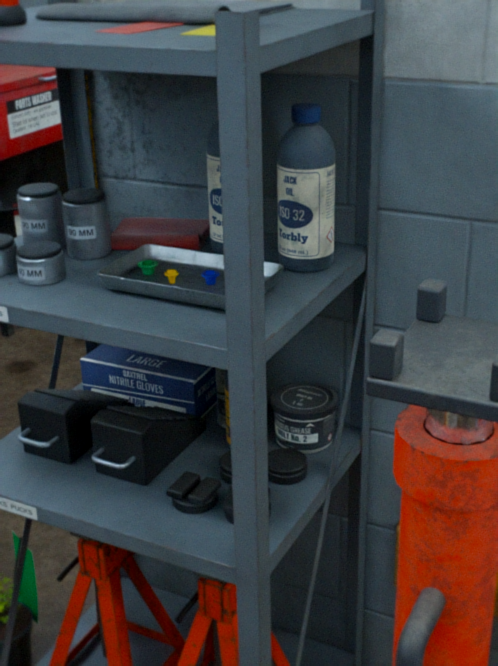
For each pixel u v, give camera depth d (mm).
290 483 1474
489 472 697
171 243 1481
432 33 1334
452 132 1376
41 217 1473
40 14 1318
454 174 1399
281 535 1360
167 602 2000
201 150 1585
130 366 1687
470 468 693
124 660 1684
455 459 692
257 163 1055
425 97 1374
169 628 1806
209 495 1409
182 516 1408
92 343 1835
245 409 1171
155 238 1492
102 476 1514
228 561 1309
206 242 1524
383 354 662
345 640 1849
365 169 1443
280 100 1482
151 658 1851
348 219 1508
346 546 1777
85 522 1403
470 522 723
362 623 1810
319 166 1318
